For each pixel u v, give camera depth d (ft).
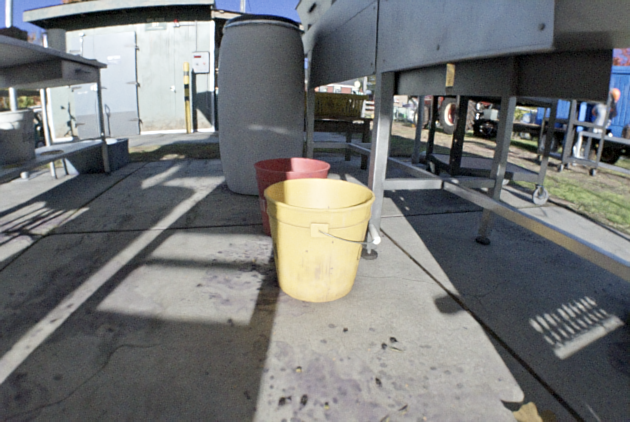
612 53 1.836
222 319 2.216
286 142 5.115
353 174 7.352
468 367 1.764
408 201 5.359
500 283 2.749
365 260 3.219
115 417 1.295
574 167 12.224
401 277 2.893
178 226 3.914
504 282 2.764
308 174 3.317
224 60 4.651
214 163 8.270
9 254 2.770
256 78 4.557
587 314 2.152
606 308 2.194
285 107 4.892
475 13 1.378
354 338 2.080
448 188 3.095
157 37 16.304
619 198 6.437
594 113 11.655
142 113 17.691
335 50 3.785
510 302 2.435
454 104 25.117
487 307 2.387
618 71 11.421
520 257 3.284
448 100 25.372
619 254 3.276
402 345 2.003
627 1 0.995
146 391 1.503
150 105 17.658
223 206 4.765
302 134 5.514
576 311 2.213
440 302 2.487
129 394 1.459
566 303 2.344
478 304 2.436
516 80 2.959
